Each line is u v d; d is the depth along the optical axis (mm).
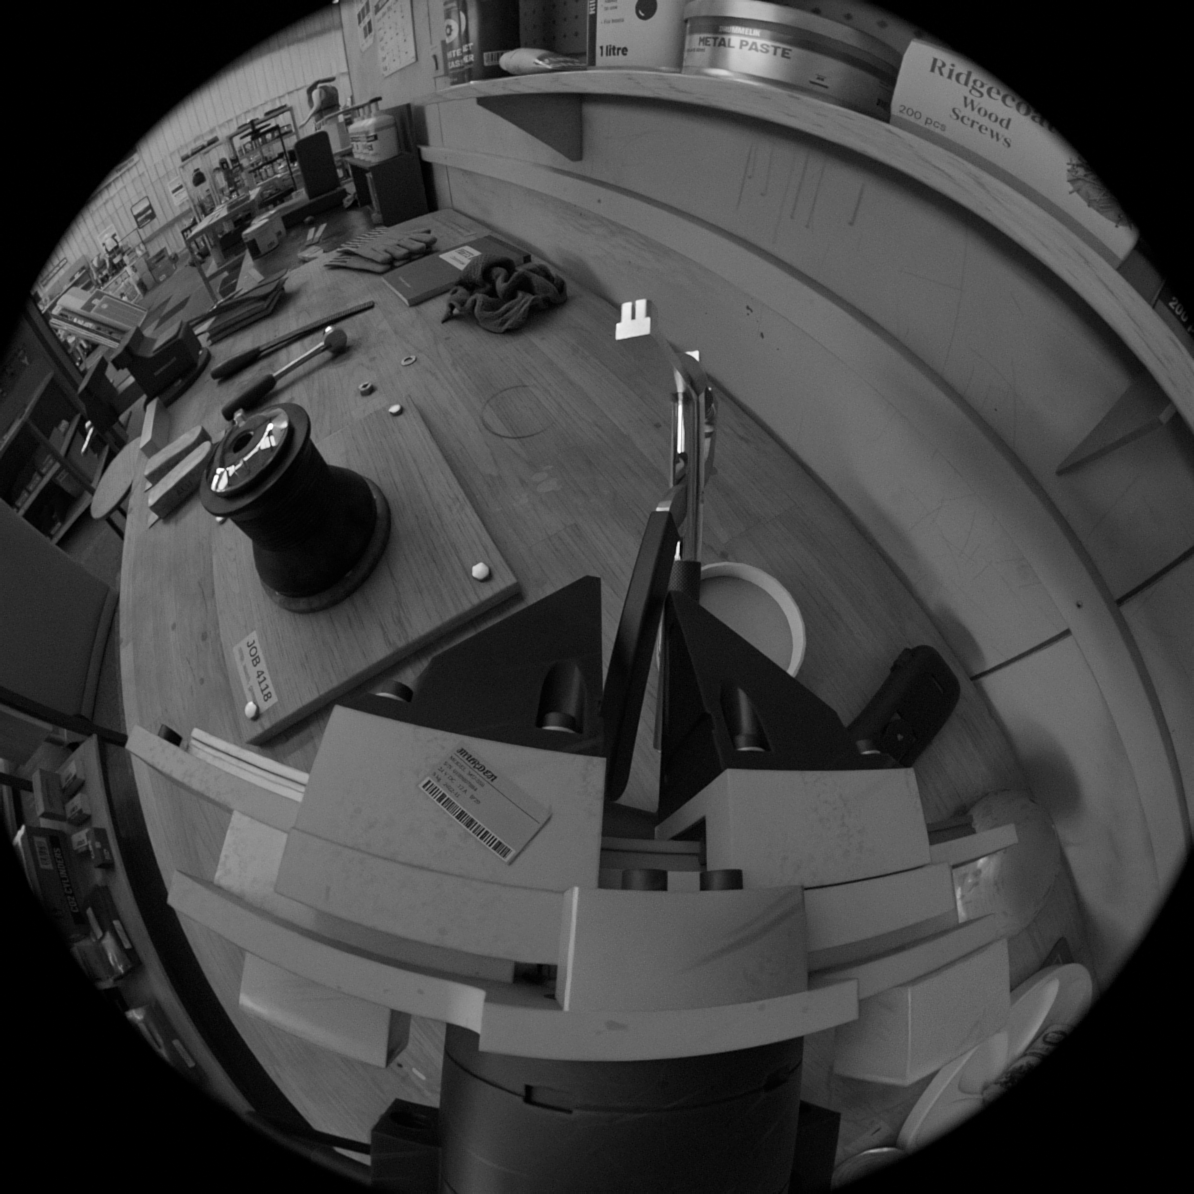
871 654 323
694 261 371
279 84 2805
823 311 270
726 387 452
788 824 59
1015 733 284
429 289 525
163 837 223
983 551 267
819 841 58
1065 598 190
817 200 221
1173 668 114
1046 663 236
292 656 291
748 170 246
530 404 427
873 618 336
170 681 288
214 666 300
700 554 153
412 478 363
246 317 542
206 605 324
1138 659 141
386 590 317
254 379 473
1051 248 56
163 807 236
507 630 91
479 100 256
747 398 433
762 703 84
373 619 307
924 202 156
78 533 1415
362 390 433
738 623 289
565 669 84
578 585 116
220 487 207
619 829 238
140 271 3216
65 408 1122
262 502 220
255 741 266
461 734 63
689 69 110
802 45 69
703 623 110
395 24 330
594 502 376
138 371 398
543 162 435
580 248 511
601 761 62
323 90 1638
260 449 215
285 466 223
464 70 235
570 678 83
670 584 152
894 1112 125
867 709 283
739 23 70
